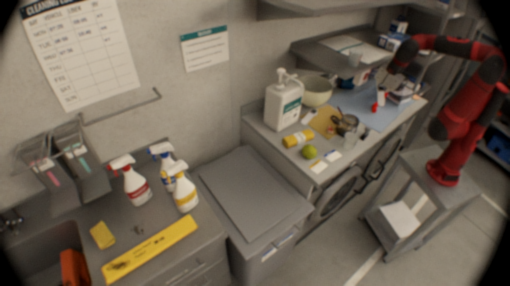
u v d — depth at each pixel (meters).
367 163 1.611
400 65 1.125
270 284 1.571
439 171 1.243
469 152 1.099
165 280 0.905
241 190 1.185
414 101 1.591
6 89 0.646
